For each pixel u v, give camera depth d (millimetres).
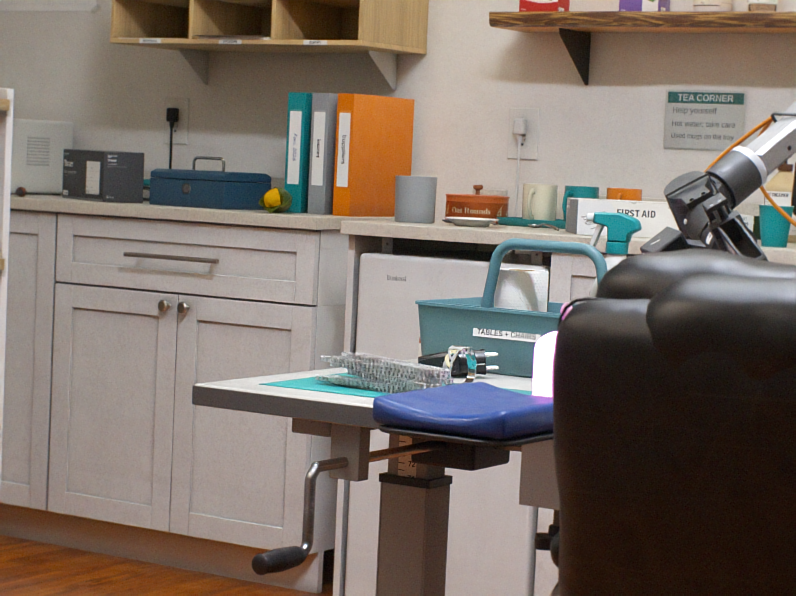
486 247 4904
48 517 5168
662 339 1652
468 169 4924
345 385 2603
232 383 2578
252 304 4707
